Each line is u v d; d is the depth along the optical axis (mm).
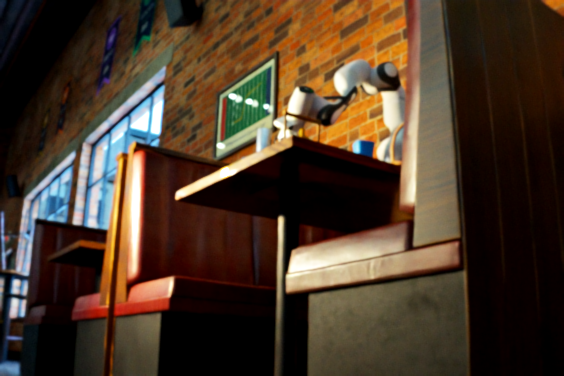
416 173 1212
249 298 2241
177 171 2690
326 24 3753
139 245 2459
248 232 2797
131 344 2292
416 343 1131
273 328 2371
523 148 1276
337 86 2630
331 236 3091
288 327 1861
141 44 6820
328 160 1720
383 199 2095
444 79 1194
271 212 2304
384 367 1186
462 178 1119
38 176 10337
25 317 3943
